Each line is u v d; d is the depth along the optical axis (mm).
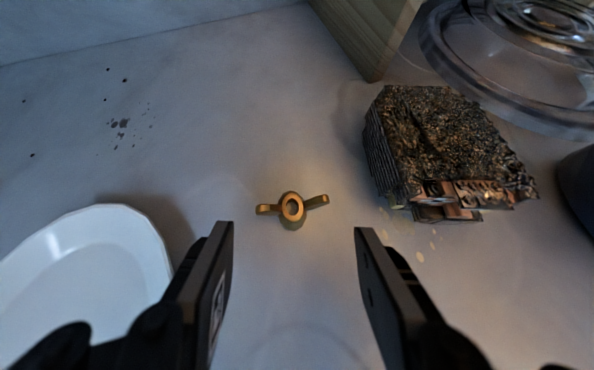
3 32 192
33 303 99
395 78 185
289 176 135
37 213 126
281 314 96
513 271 103
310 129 156
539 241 110
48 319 95
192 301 56
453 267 105
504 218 117
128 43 230
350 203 124
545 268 103
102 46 228
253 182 133
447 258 107
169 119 165
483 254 107
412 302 55
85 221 114
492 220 117
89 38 219
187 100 177
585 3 215
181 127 161
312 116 163
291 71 195
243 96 178
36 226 122
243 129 158
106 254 110
